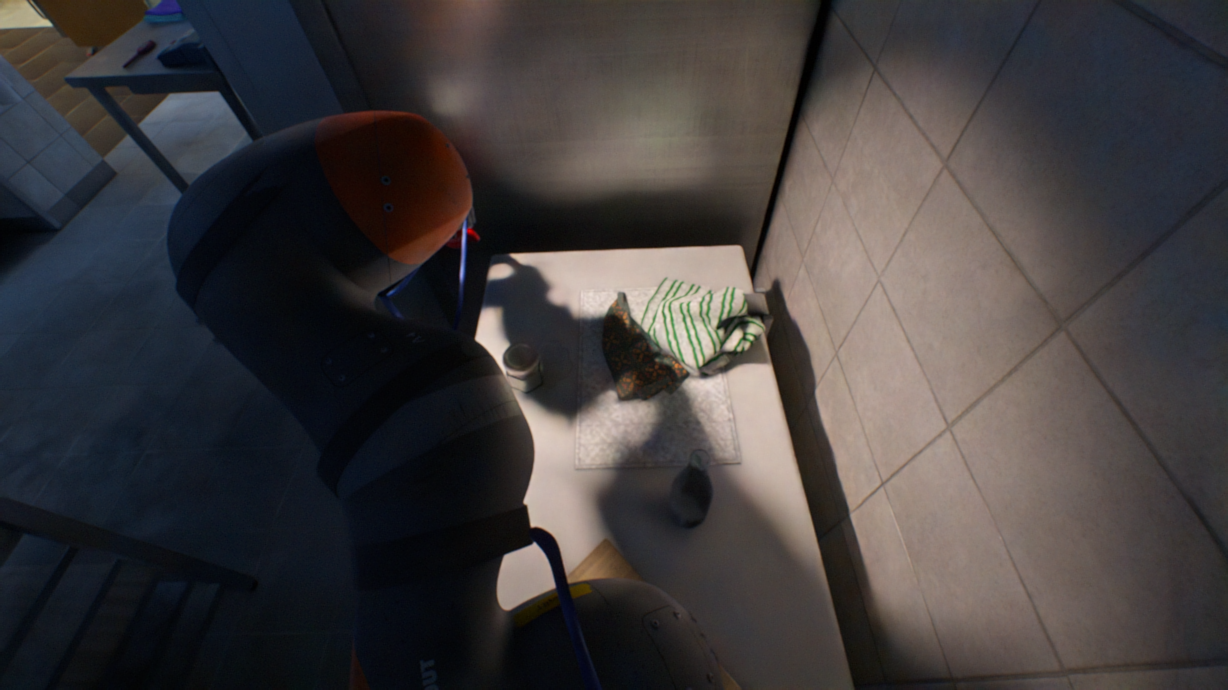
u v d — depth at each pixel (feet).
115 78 5.742
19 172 8.008
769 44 3.030
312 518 5.418
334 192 1.091
